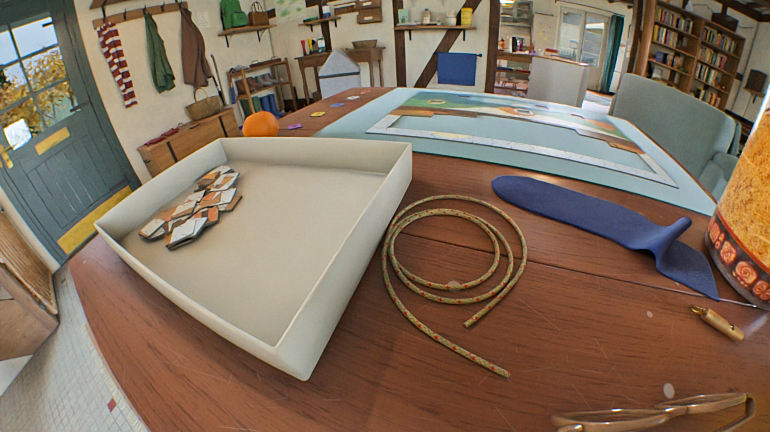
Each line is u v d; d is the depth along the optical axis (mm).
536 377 102
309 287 157
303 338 104
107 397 546
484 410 95
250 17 2249
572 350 109
